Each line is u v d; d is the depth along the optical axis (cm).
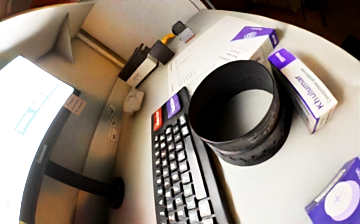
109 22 68.6
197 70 31.7
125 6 63.8
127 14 67.7
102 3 58.5
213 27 39.1
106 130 46.9
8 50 12.4
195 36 46.1
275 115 9.3
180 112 25.7
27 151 11.6
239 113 17.5
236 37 21.7
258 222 8.1
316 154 7.5
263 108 15.0
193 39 45.7
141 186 24.0
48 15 23.4
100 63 69.9
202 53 34.5
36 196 9.0
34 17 16.9
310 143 8.6
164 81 43.2
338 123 6.5
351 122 5.0
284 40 16.3
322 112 6.3
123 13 66.7
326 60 9.3
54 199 18.5
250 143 10.0
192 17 69.3
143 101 48.1
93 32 70.3
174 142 22.2
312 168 7.2
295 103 11.0
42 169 12.8
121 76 59.8
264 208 8.7
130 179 28.2
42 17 20.9
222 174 14.5
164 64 51.7
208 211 11.3
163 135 25.0
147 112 40.2
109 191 26.6
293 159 9.3
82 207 22.5
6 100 10.6
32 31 20.2
